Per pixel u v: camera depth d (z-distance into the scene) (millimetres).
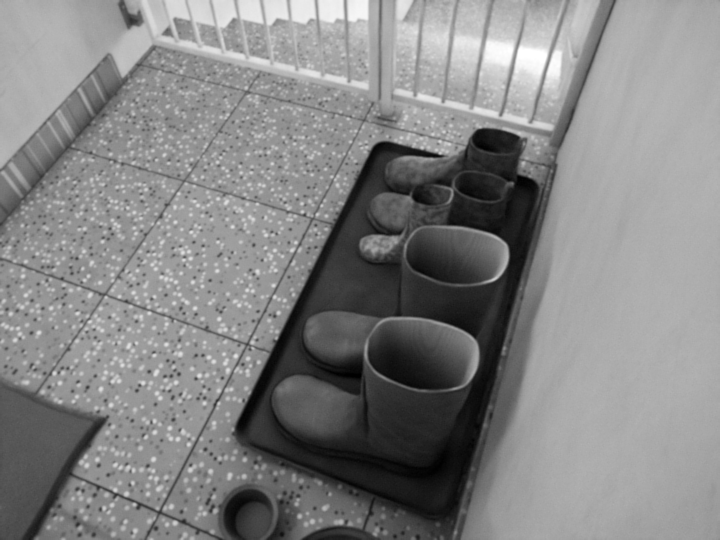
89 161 1305
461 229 732
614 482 227
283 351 1038
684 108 296
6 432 970
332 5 2631
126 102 1407
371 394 701
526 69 2228
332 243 1156
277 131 1342
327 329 1000
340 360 987
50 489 918
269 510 894
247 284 1122
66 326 1082
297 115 1369
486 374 983
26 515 898
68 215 1224
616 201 405
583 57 1066
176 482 927
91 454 953
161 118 1374
